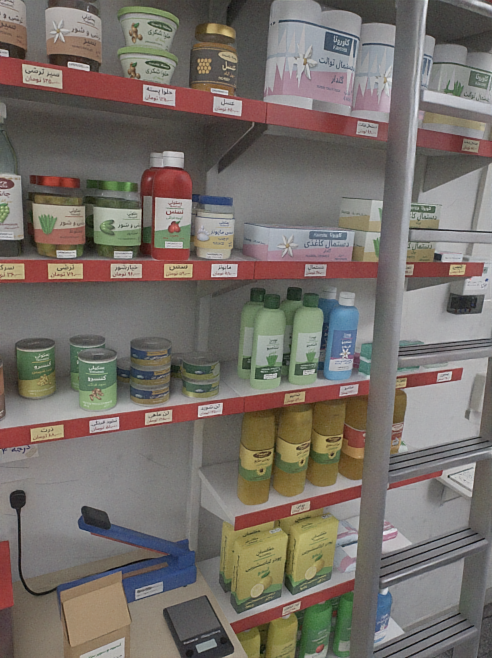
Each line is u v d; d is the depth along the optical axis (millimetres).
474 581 1322
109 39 1036
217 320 1331
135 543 1224
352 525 1707
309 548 1367
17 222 829
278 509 1240
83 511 1160
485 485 1274
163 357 1009
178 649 1118
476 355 1124
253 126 958
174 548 1284
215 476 1356
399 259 976
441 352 1079
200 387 1069
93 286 1159
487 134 1616
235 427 1455
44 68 761
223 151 1075
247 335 1184
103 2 1013
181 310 1276
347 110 1054
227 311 1338
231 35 916
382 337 1029
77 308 1156
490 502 1264
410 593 2140
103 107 984
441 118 1180
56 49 793
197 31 914
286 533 1428
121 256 916
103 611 1023
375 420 1064
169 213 939
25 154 1023
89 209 999
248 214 1288
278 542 1313
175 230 952
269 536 1317
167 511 1448
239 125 1002
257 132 1007
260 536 1314
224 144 1069
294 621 1442
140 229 940
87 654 988
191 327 1302
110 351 1017
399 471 1081
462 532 1303
